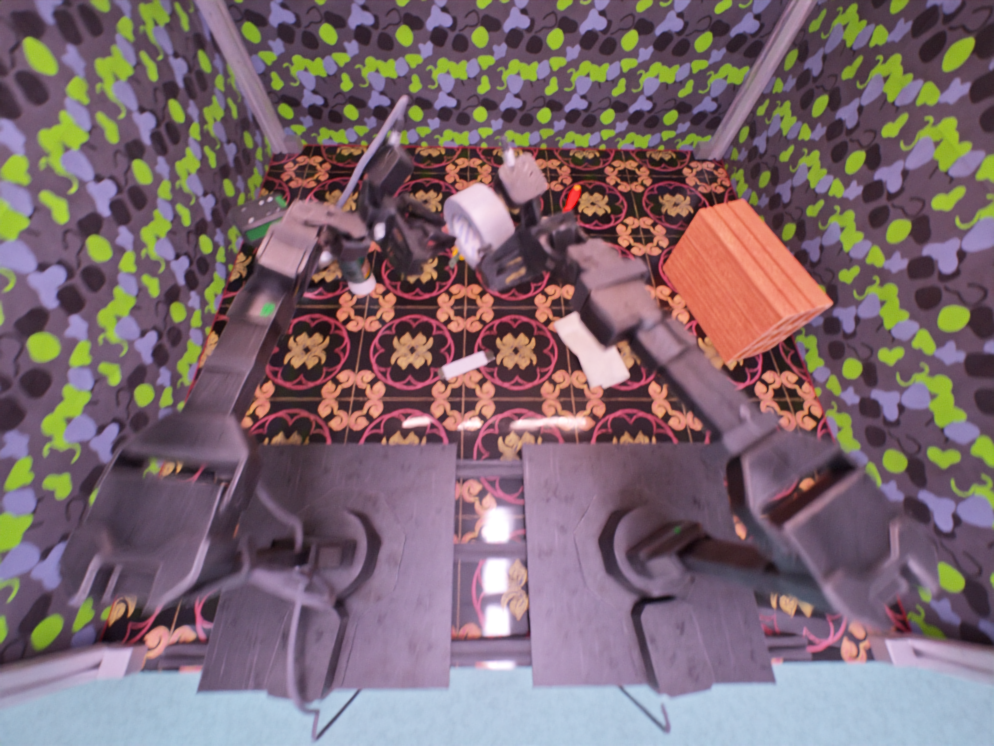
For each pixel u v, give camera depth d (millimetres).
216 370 339
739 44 956
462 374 859
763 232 806
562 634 622
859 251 755
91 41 617
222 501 282
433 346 888
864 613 257
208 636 641
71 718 1185
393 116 399
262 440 785
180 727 1181
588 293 378
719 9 894
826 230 827
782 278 755
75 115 593
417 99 1065
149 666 622
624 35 937
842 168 791
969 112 586
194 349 841
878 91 720
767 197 998
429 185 1118
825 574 268
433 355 878
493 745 1178
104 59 639
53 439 564
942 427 619
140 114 706
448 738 1182
